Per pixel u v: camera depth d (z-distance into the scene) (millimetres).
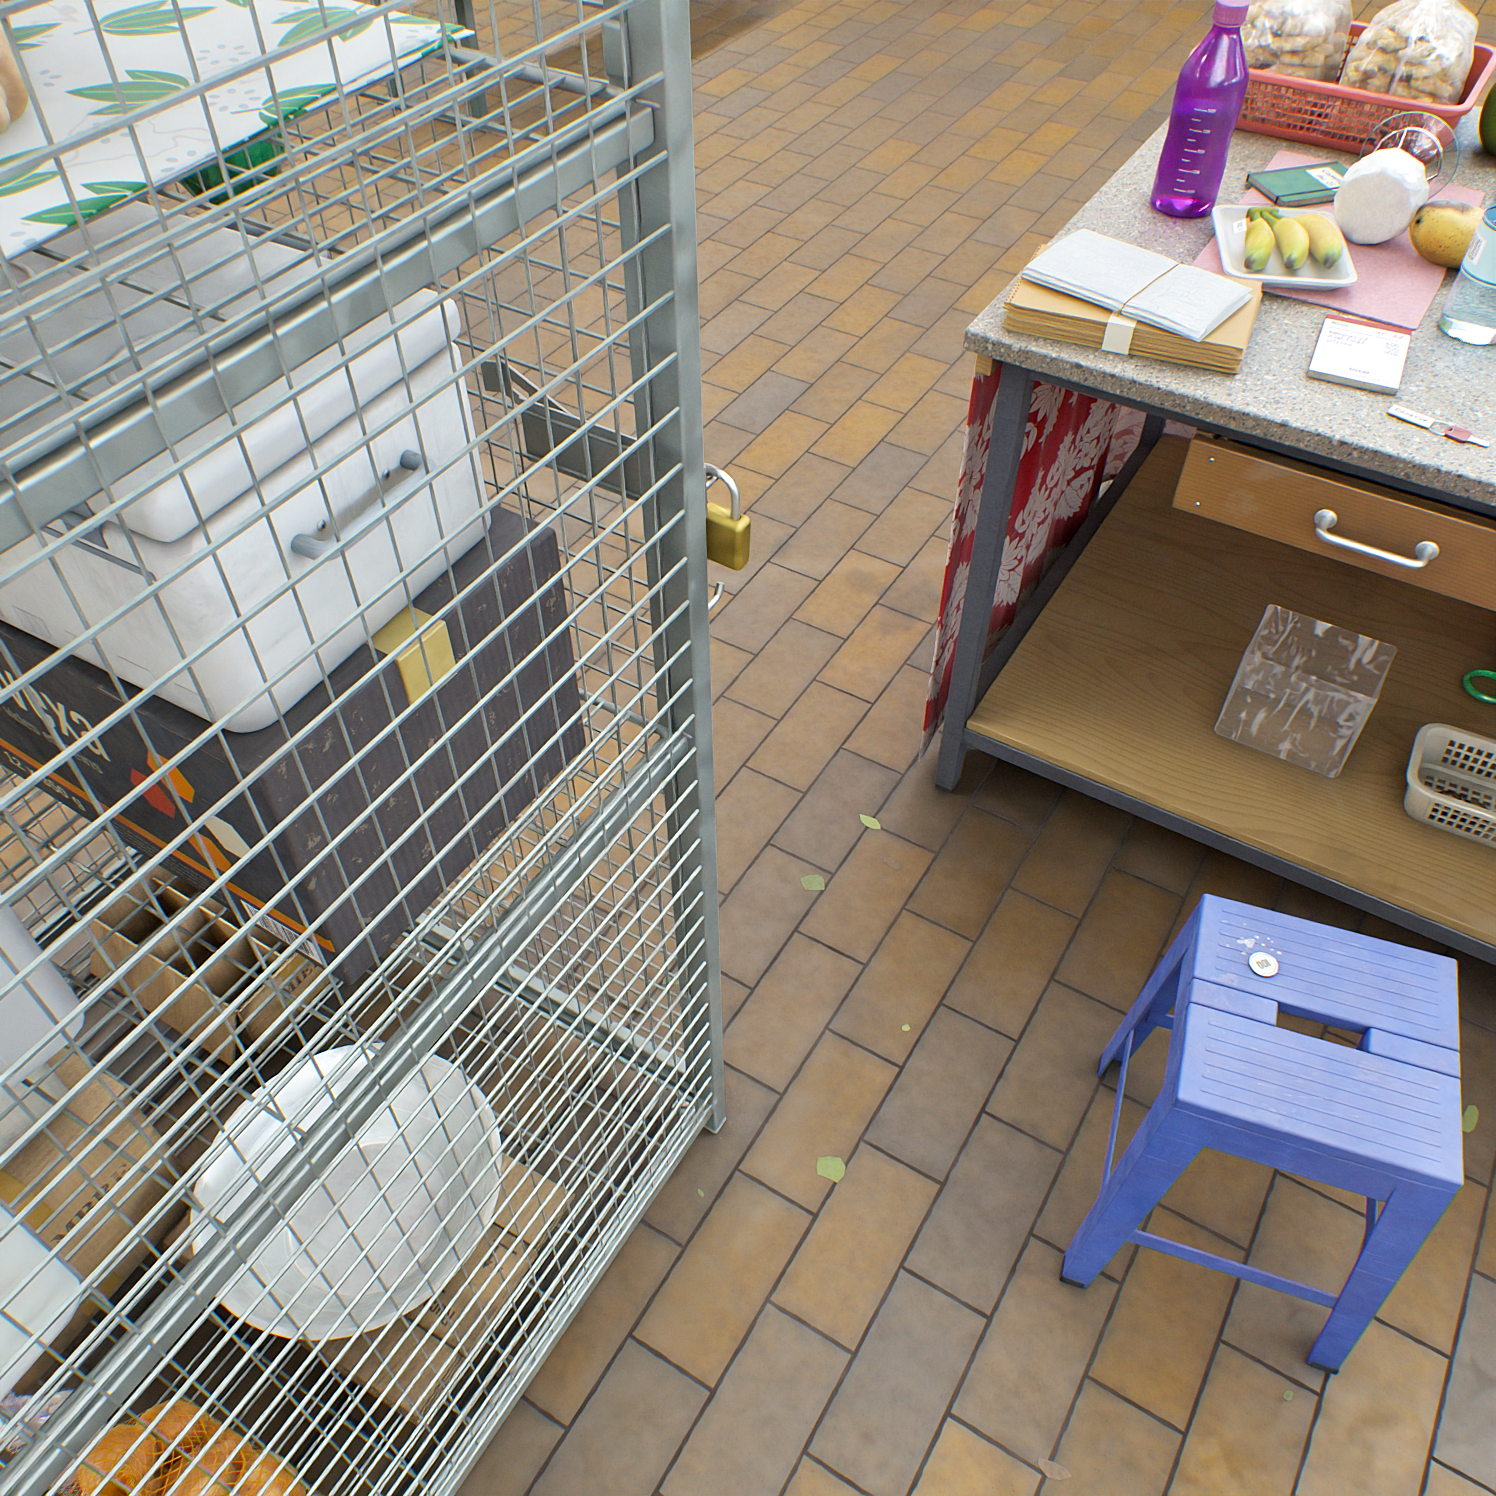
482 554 915
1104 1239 1483
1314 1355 1494
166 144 668
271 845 692
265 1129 1529
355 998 818
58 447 506
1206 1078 1276
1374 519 1401
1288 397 1392
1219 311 1427
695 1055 1584
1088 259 1505
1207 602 2171
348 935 918
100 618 777
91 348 761
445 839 978
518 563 917
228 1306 1355
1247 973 1359
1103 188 1749
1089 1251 1513
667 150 753
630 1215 1555
